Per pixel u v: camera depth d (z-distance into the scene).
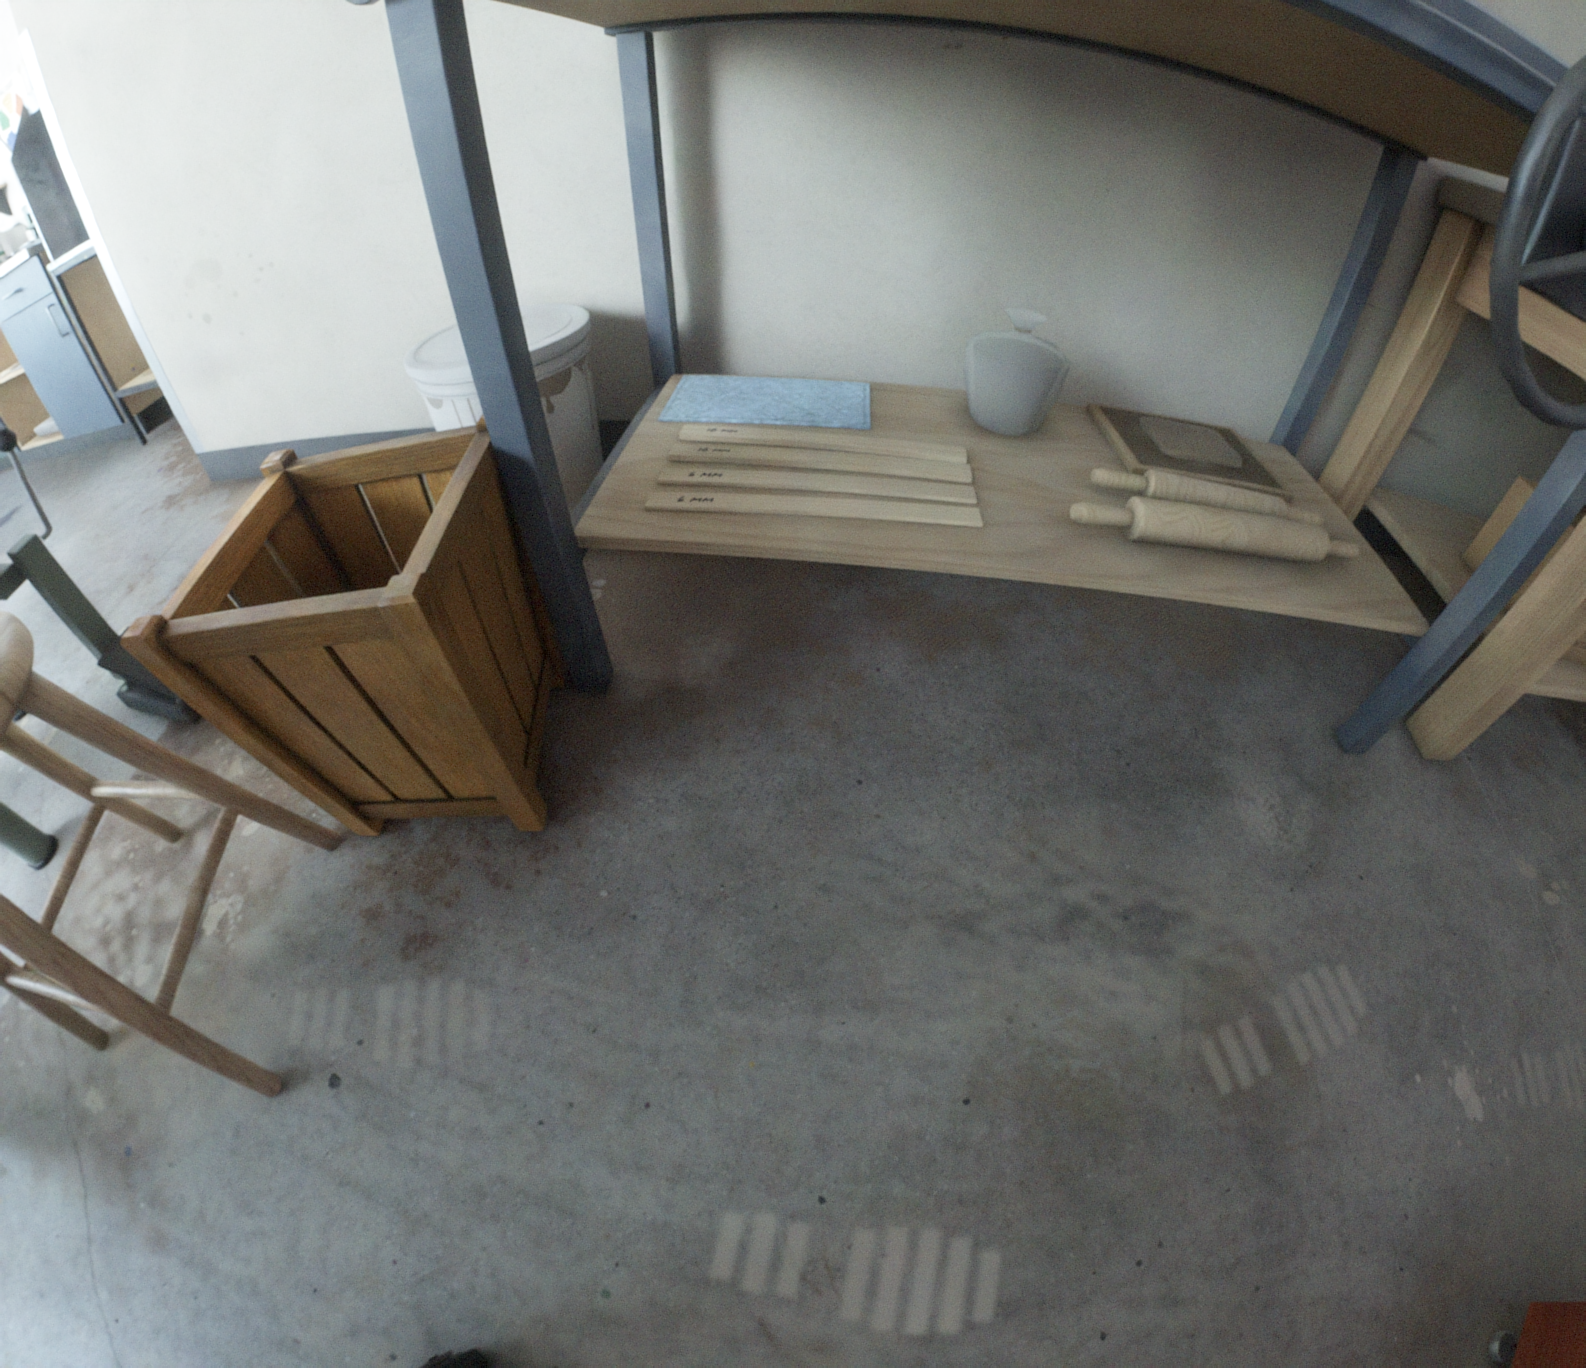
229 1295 0.313
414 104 0.317
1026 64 0.619
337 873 0.644
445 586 0.458
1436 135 0.353
